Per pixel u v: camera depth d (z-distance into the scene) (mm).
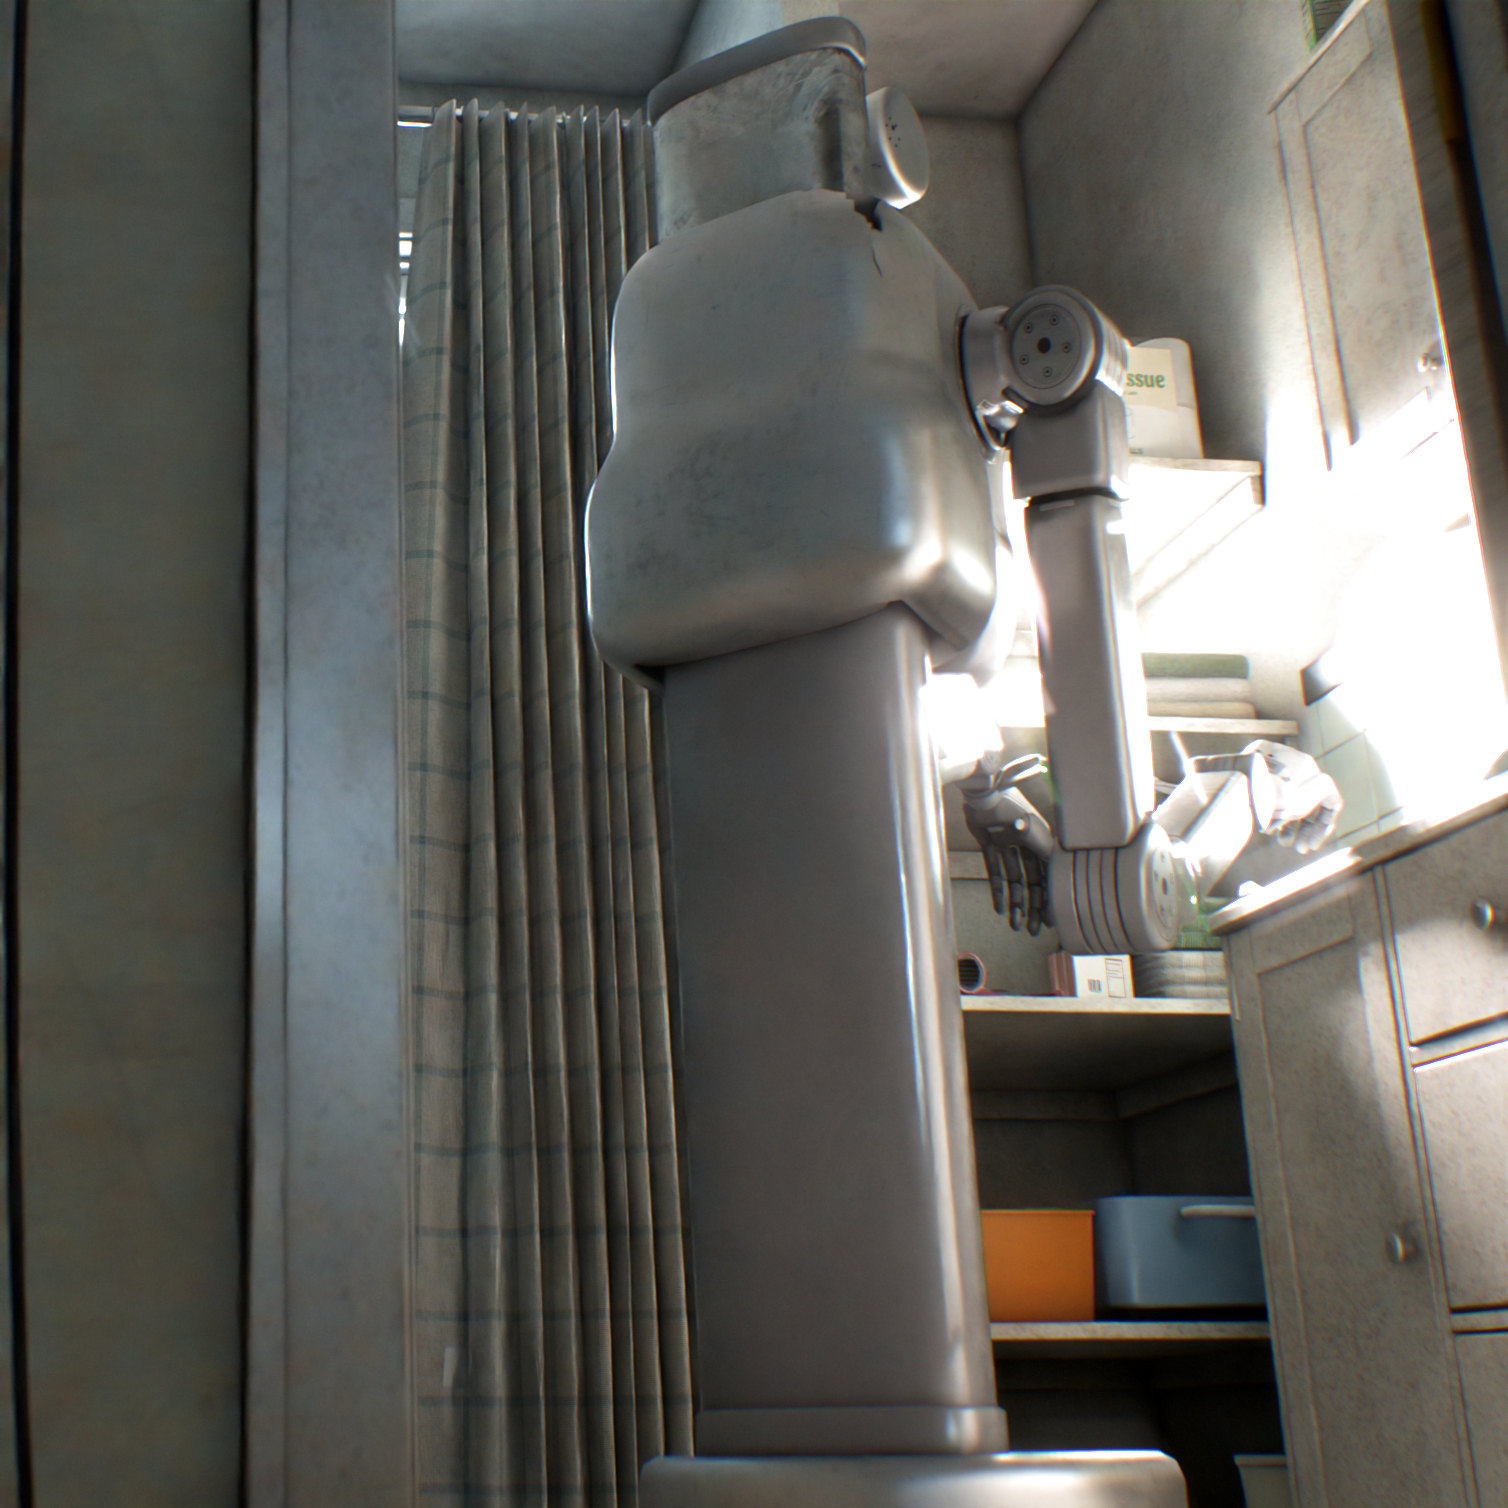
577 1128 2941
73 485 1084
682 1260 2848
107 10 1167
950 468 2051
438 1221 2884
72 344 1106
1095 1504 1811
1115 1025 3219
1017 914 3230
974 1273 1907
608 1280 2894
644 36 4149
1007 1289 3020
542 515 3243
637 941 3039
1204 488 3464
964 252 4320
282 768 1028
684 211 2323
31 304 1110
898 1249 1902
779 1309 1951
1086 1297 3031
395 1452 948
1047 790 3557
